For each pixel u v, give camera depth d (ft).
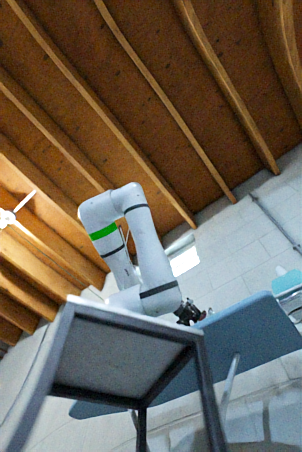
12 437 1.183
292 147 6.530
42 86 5.681
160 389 2.479
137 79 5.665
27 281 8.900
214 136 6.369
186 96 5.872
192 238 7.025
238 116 5.936
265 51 5.395
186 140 6.409
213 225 6.499
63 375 2.474
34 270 7.906
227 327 2.567
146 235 2.847
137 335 2.126
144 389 2.644
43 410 5.742
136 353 2.268
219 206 6.975
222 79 5.083
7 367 8.777
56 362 1.465
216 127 6.254
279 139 6.420
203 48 4.819
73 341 2.161
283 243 4.562
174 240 7.289
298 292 2.378
